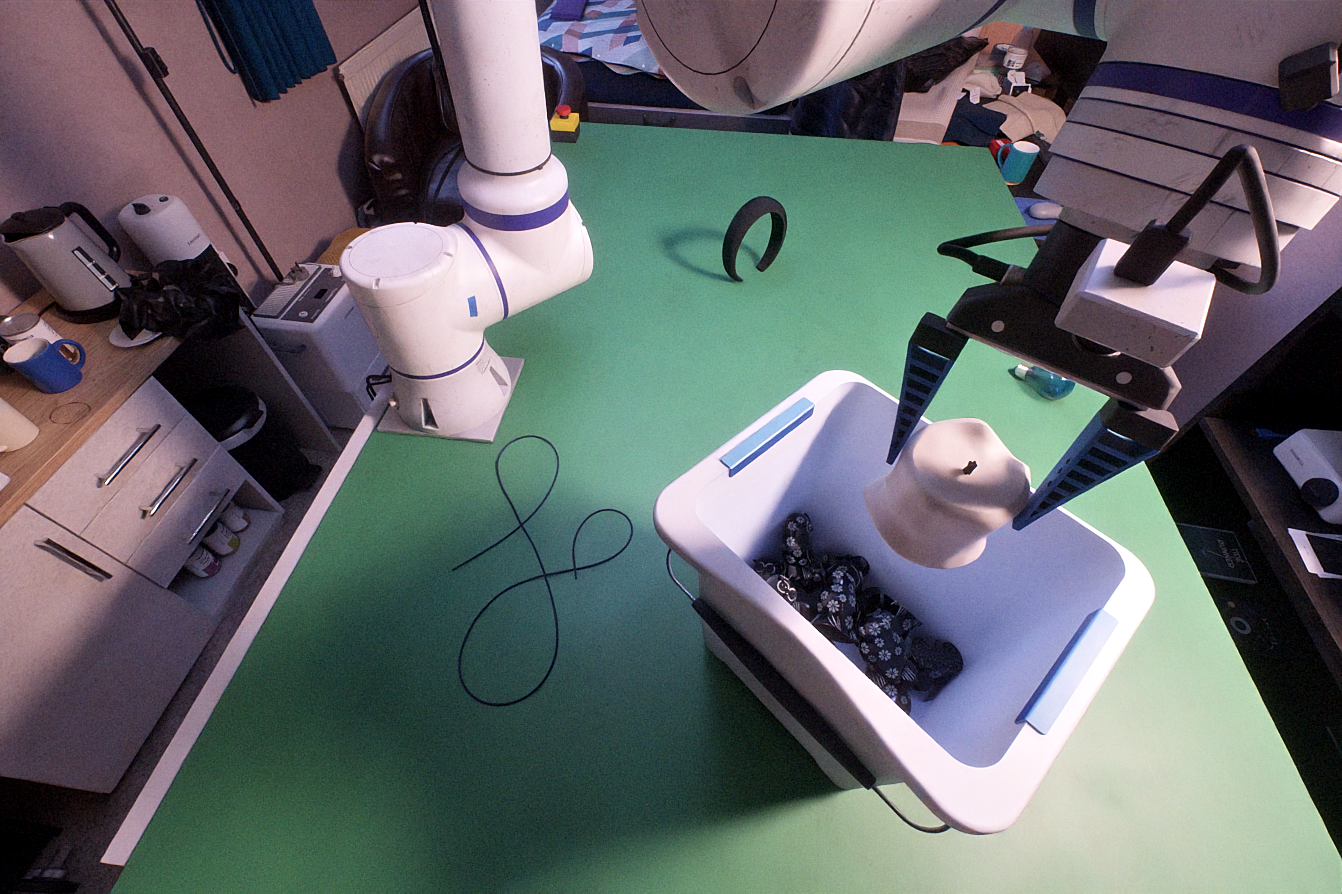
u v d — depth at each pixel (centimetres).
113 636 130.0
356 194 265.8
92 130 155.6
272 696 70.6
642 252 130.1
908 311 117.8
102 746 130.4
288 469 188.6
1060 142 24.3
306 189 234.8
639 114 300.8
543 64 257.5
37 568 113.3
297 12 204.0
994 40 248.3
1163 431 26.6
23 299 144.8
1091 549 48.2
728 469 50.9
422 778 65.3
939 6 19.2
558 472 91.9
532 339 111.5
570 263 90.6
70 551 115.0
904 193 147.4
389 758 66.5
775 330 113.8
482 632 75.8
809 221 138.7
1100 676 40.1
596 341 111.3
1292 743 109.8
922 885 59.7
